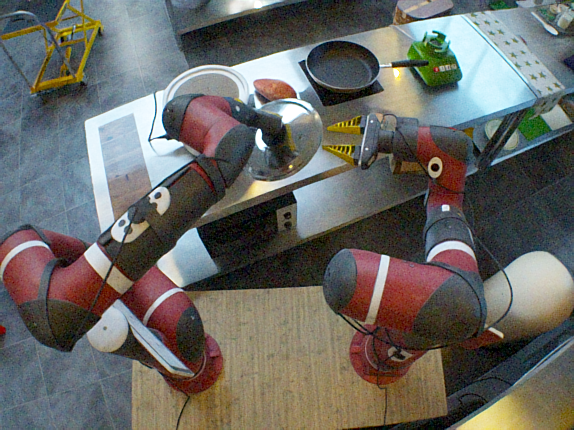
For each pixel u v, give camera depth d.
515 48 1.588
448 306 0.483
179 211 0.567
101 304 0.524
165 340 0.827
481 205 2.111
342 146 0.872
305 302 1.245
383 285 0.510
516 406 0.927
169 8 2.313
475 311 0.483
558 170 2.228
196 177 0.579
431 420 1.410
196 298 1.251
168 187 0.575
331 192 1.919
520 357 1.542
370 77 1.298
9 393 1.628
